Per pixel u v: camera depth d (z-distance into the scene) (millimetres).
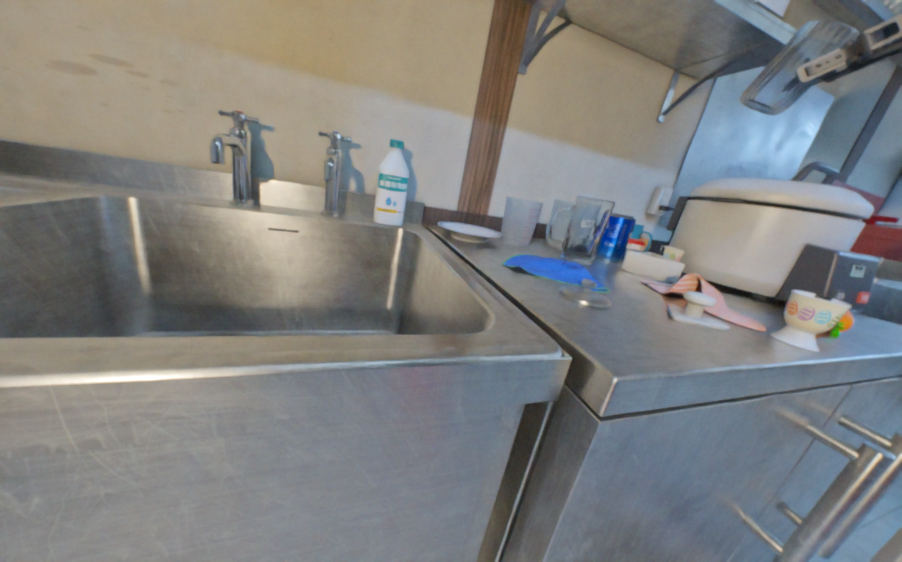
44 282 410
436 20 654
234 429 170
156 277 565
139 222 532
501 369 219
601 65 804
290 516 213
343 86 642
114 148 565
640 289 500
